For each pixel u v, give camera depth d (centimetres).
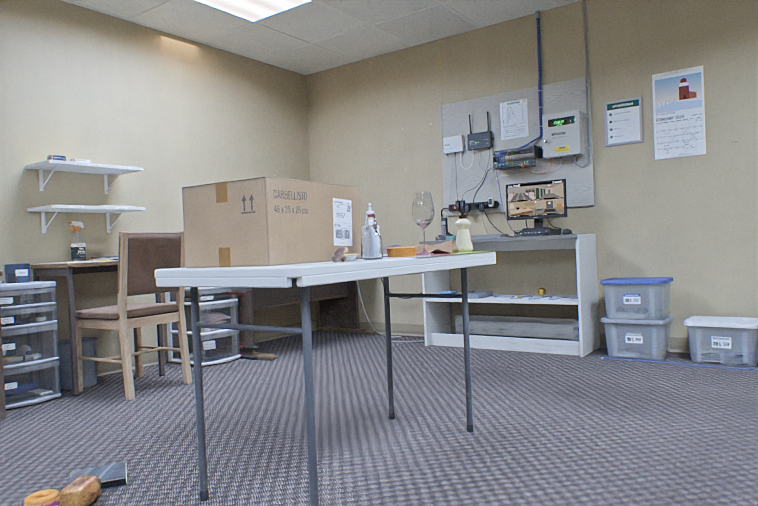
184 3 395.5
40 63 370.2
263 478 205.2
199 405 187.9
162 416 289.4
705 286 381.0
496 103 456.2
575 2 420.9
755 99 361.5
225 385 350.6
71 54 386.2
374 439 241.3
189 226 182.6
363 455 223.4
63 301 378.0
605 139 412.0
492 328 460.3
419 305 505.5
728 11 367.8
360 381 345.8
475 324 468.5
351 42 485.0
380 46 497.8
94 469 208.4
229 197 173.0
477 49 465.5
